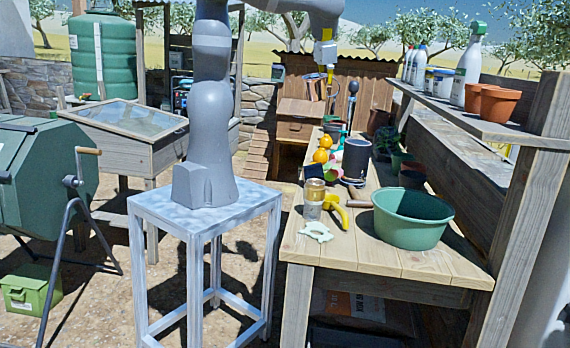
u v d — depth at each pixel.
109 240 2.490
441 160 1.543
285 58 3.456
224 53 1.228
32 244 2.369
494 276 0.887
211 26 1.180
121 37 3.968
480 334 0.923
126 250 2.391
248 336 1.583
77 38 3.856
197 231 1.152
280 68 3.405
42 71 4.902
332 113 3.517
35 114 5.094
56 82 4.929
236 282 2.162
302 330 1.004
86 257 2.278
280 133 3.370
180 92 4.042
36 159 1.434
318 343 1.382
